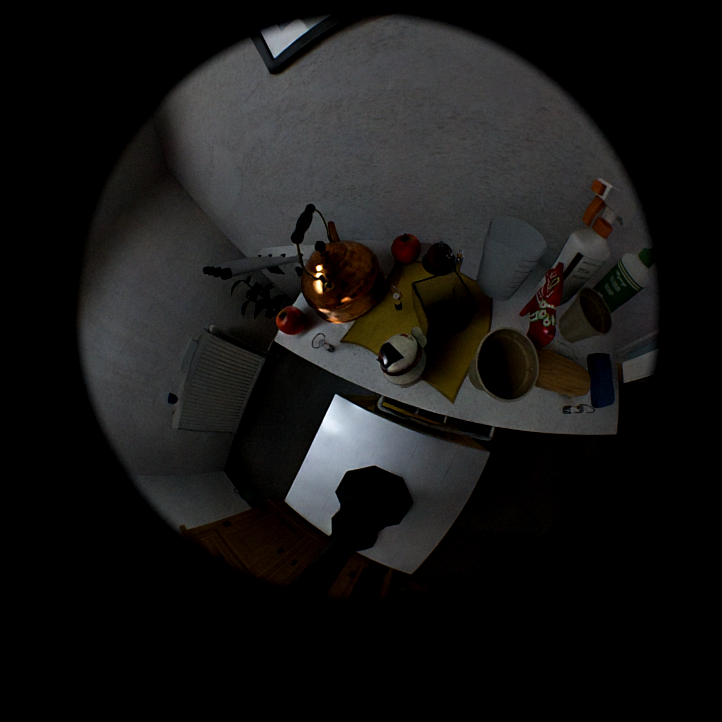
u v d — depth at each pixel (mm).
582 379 107
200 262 715
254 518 382
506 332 170
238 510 473
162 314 522
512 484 408
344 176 324
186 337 684
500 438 612
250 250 898
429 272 342
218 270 402
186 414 563
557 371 136
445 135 173
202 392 707
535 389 168
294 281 1078
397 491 261
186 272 639
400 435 351
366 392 1028
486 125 124
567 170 93
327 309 304
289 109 176
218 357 834
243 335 1116
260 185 402
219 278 867
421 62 69
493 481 475
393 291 347
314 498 285
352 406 426
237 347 972
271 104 159
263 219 570
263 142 255
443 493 230
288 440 957
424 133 185
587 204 102
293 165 319
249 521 339
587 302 139
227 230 759
